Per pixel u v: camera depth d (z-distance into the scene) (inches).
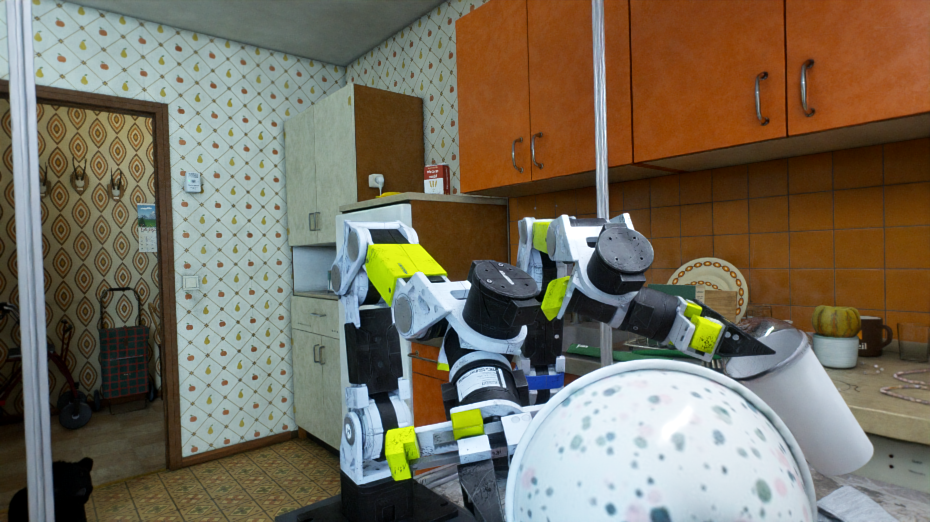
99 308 163.55
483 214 88.79
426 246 80.83
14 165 19.87
